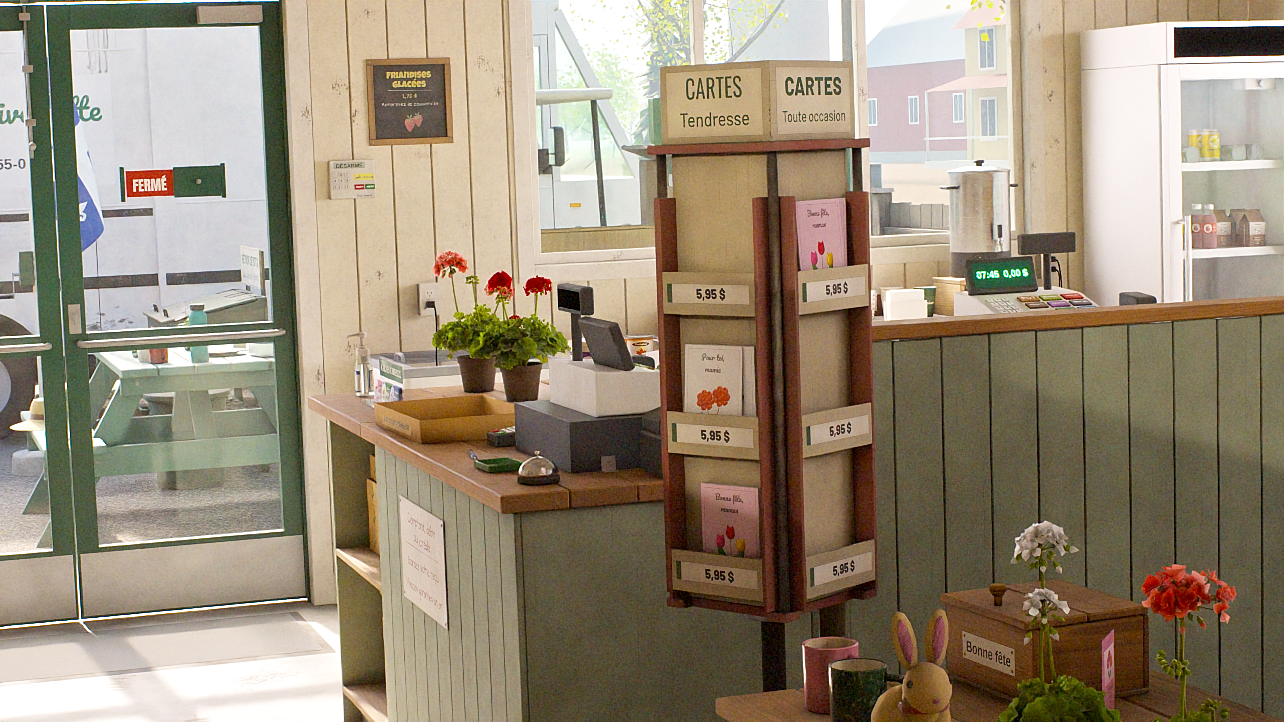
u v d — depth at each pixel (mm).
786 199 3718
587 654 4398
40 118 7551
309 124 7747
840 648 3202
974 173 8272
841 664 3132
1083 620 3210
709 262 3840
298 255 7772
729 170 3792
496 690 4539
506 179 7997
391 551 5409
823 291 3782
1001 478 4623
